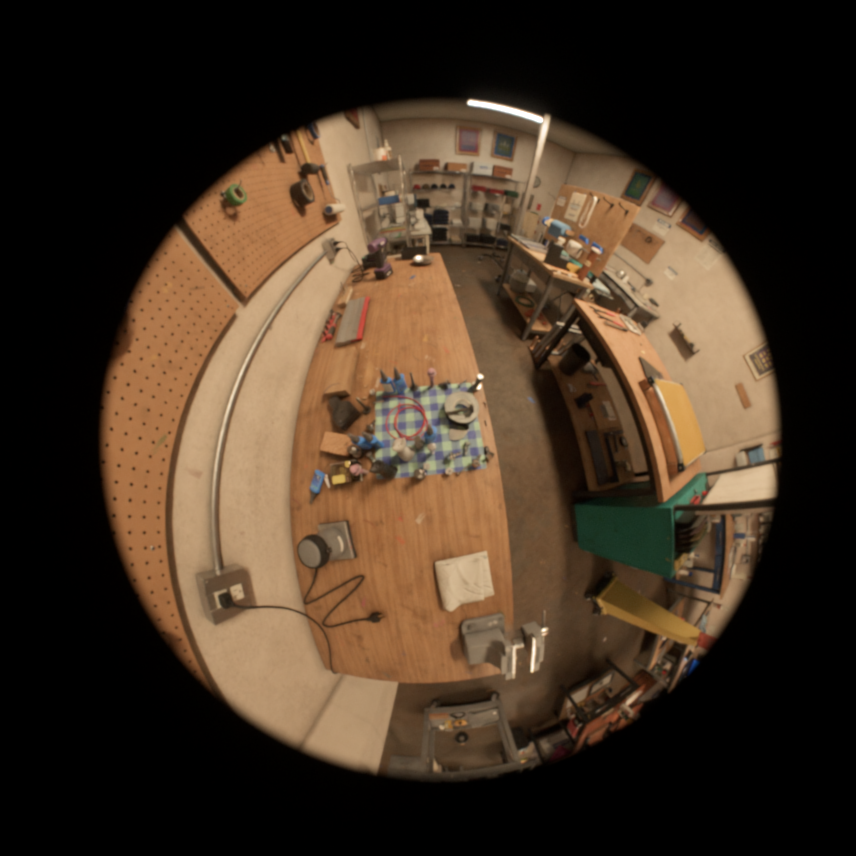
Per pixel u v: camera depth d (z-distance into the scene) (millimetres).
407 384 544
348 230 669
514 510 1265
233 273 149
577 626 880
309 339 566
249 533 257
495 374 1621
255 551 256
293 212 213
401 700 629
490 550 406
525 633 274
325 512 427
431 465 471
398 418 509
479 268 2397
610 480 1114
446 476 463
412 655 298
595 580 1026
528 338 1802
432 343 598
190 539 107
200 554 117
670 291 730
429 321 637
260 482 332
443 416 511
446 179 1352
